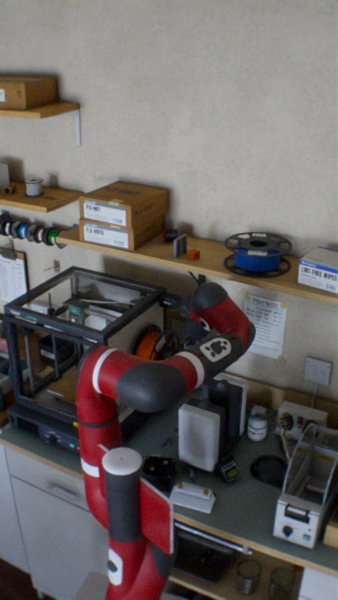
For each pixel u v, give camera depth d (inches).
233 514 69.02
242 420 79.38
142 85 78.70
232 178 77.66
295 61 68.02
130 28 76.29
